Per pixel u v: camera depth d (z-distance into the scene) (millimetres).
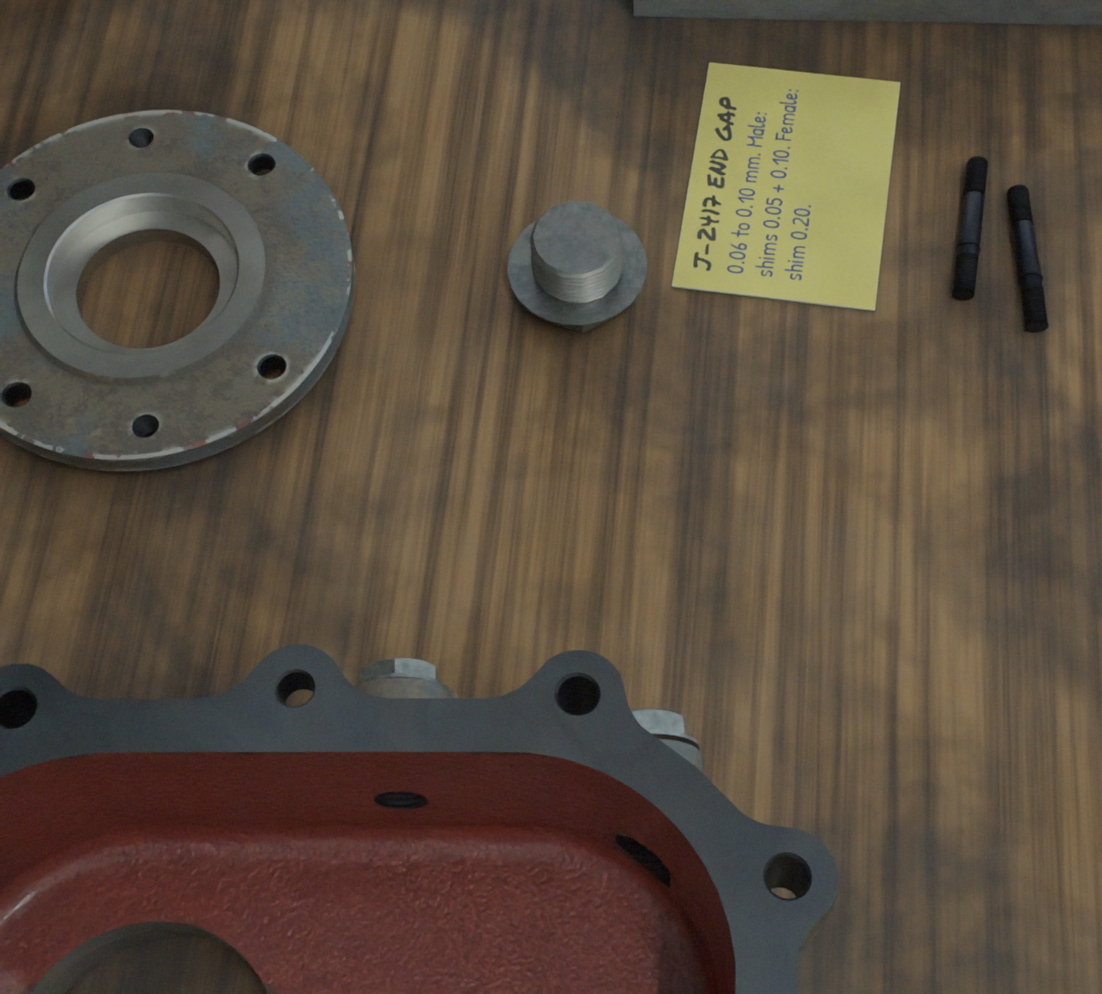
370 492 657
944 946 577
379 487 658
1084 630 624
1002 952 576
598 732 502
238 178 704
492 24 755
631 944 545
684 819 490
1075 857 589
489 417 670
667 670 622
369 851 560
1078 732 608
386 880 556
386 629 632
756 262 696
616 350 681
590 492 654
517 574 640
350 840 560
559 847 558
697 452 660
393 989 541
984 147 718
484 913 551
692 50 745
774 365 676
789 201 708
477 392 675
